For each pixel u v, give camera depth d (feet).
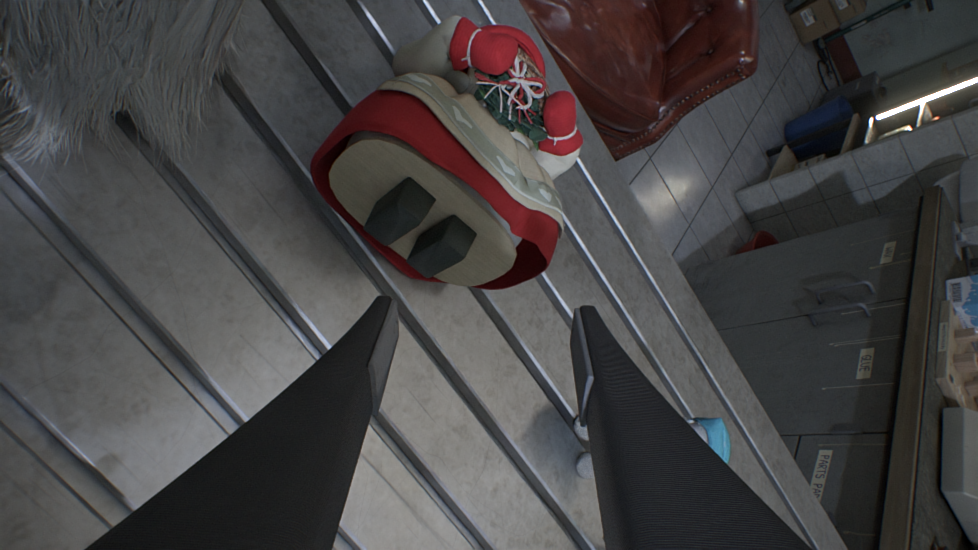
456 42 0.890
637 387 0.338
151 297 0.807
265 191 0.945
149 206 0.830
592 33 3.650
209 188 0.889
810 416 3.686
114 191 0.805
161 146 0.862
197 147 0.891
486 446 1.119
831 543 1.949
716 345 1.748
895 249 4.546
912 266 4.156
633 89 3.852
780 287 5.056
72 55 0.627
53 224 0.785
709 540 0.246
